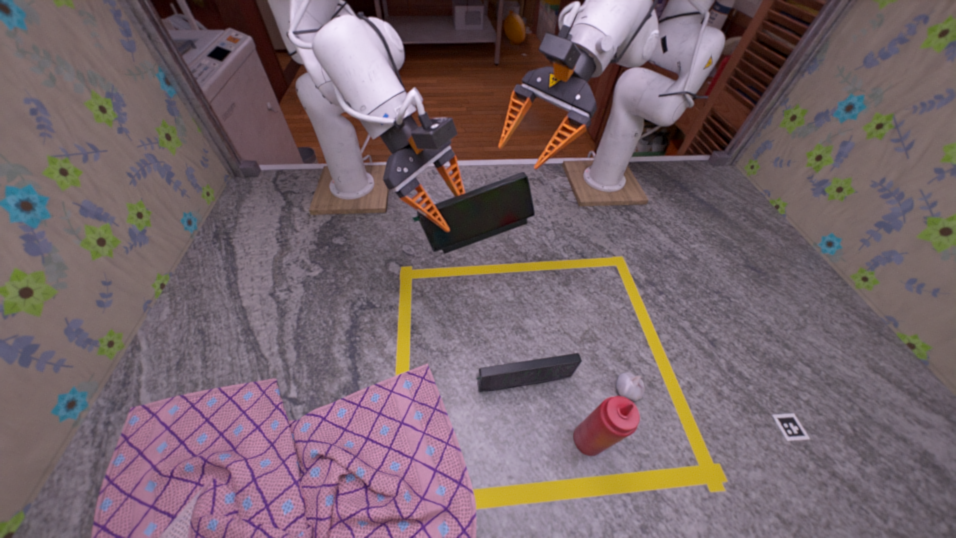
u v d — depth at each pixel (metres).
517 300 0.778
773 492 0.554
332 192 0.960
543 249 0.880
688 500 0.544
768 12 1.210
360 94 0.427
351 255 0.849
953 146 0.652
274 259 0.834
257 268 0.815
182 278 0.791
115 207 0.668
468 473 0.559
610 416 0.459
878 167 0.766
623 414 0.455
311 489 0.528
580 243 0.897
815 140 0.894
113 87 0.674
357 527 0.508
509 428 0.604
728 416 0.628
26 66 0.534
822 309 0.785
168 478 0.535
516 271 0.831
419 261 0.843
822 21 0.831
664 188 1.056
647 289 0.807
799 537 0.518
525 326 0.735
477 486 0.548
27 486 0.513
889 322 0.759
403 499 0.505
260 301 0.757
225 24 2.647
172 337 0.697
